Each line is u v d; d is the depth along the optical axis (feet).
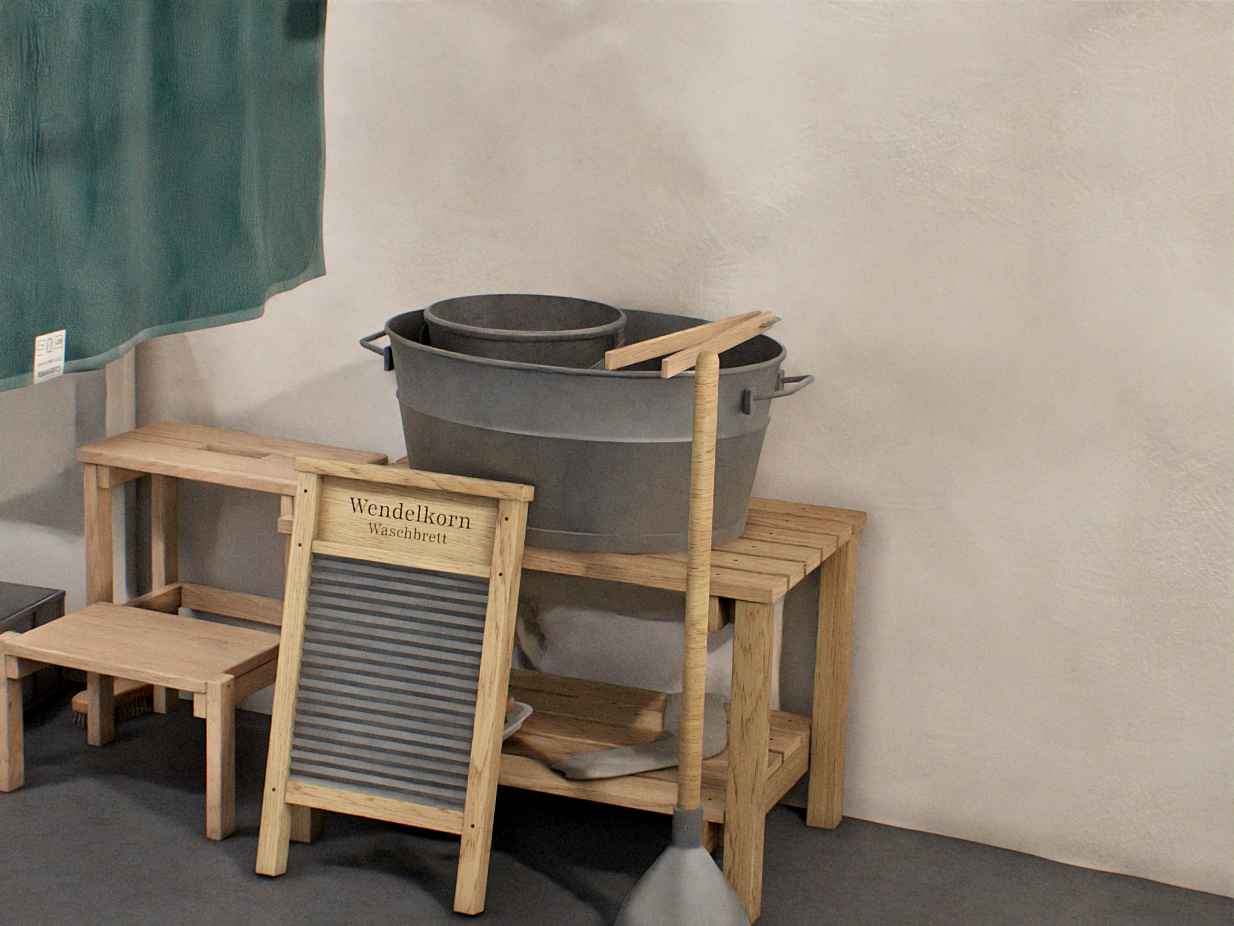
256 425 13.557
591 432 11.361
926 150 11.909
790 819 12.721
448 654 11.546
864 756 12.702
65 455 14.014
